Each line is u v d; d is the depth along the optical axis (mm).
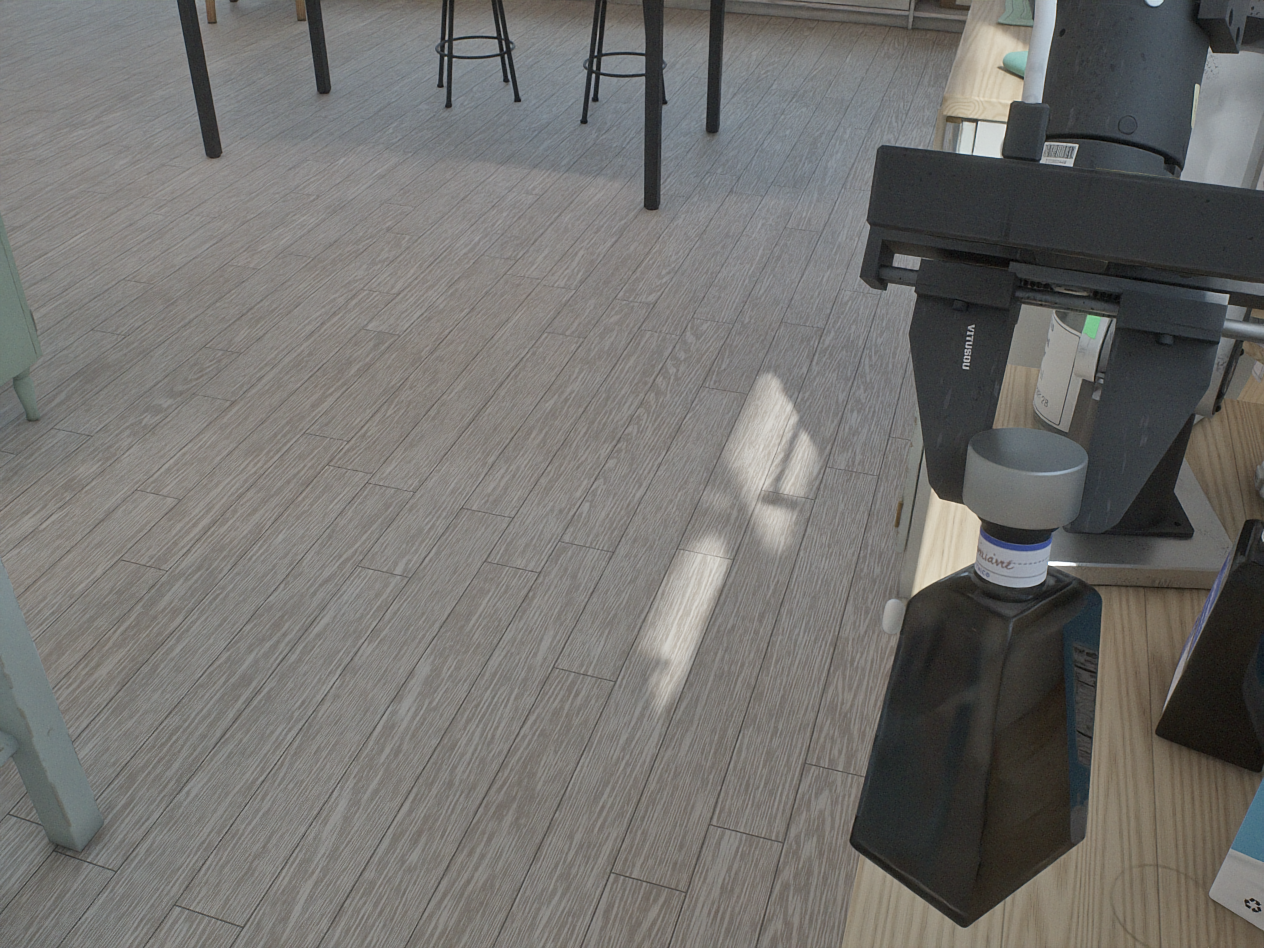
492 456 2392
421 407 2545
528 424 2490
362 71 4596
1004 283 418
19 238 3296
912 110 4207
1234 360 741
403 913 1524
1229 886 580
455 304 2944
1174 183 344
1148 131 396
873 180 382
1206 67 674
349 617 1995
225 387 2615
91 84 4502
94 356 2733
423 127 4042
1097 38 400
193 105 4266
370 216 3404
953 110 1564
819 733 1782
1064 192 357
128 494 2283
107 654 1917
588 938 1495
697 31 5078
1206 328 392
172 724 1792
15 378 2433
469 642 1946
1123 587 794
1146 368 405
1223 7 389
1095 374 783
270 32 5098
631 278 3065
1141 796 647
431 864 1587
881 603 2025
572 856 1599
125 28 5196
